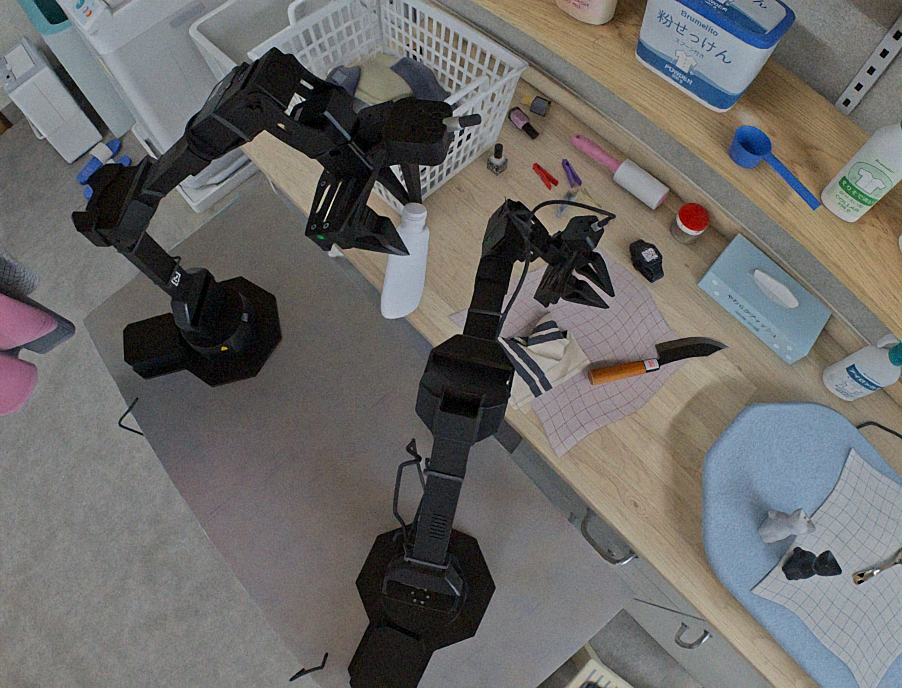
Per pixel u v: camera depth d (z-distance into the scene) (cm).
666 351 91.6
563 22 69.4
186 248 105.6
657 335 93.7
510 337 94.2
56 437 174.7
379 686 72.2
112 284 196.4
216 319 90.3
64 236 205.8
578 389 90.7
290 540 85.3
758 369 91.0
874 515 72.6
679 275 97.9
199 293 83.9
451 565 69.2
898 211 57.8
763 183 59.1
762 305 88.9
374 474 89.1
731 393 89.6
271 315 98.8
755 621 75.6
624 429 88.1
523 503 86.8
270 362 96.5
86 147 218.7
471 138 98.6
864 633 66.0
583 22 69.4
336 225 43.8
